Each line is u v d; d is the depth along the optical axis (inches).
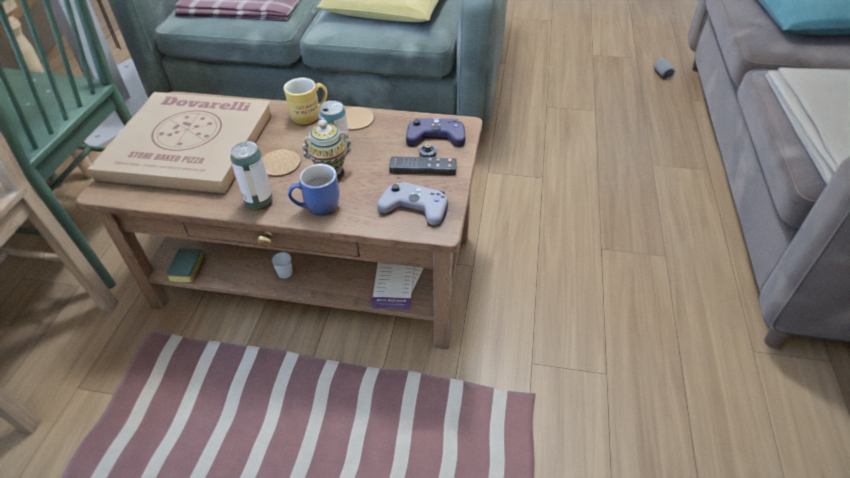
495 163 83.08
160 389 58.76
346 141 53.84
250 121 58.95
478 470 52.57
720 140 77.85
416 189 52.19
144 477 52.69
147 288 63.40
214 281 61.98
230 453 54.10
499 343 62.16
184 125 58.68
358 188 54.13
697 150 84.29
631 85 96.50
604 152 84.36
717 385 58.27
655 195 77.81
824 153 54.75
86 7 59.37
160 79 83.75
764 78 66.54
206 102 61.50
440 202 51.03
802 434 54.61
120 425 56.03
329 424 55.90
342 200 53.03
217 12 77.67
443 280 53.69
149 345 62.32
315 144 52.39
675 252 70.70
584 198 77.66
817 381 58.38
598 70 99.94
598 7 116.42
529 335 62.79
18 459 54.31
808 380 58.47
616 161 82.89
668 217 74.89
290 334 63.45
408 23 76.79
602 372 59.52
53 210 59.59
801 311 54.11
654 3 117.20
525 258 70.47
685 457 53.30
